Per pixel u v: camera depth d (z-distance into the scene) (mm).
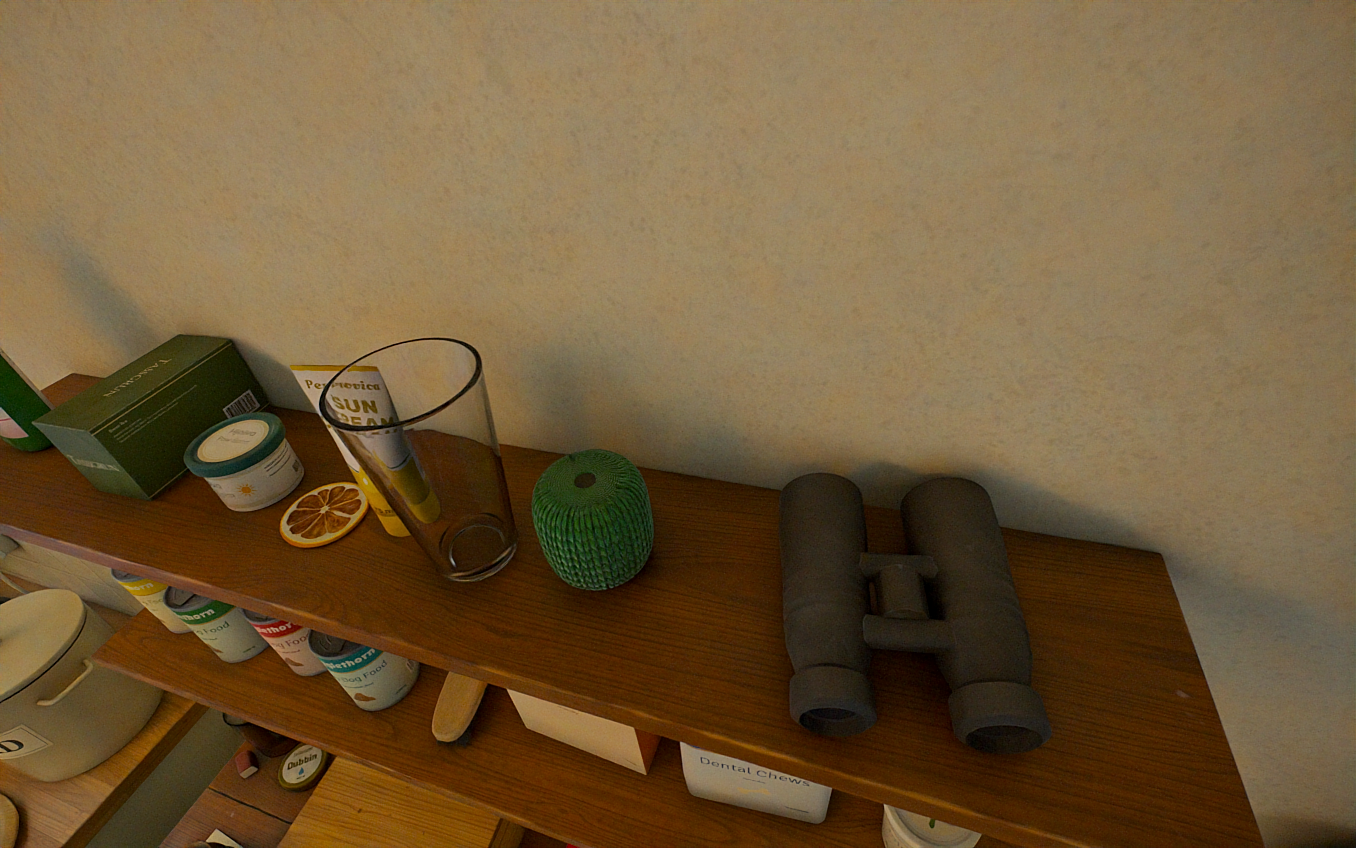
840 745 311
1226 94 241
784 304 360
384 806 857
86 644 999
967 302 325
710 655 356
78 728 996
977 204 294
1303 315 280
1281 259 269
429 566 428
